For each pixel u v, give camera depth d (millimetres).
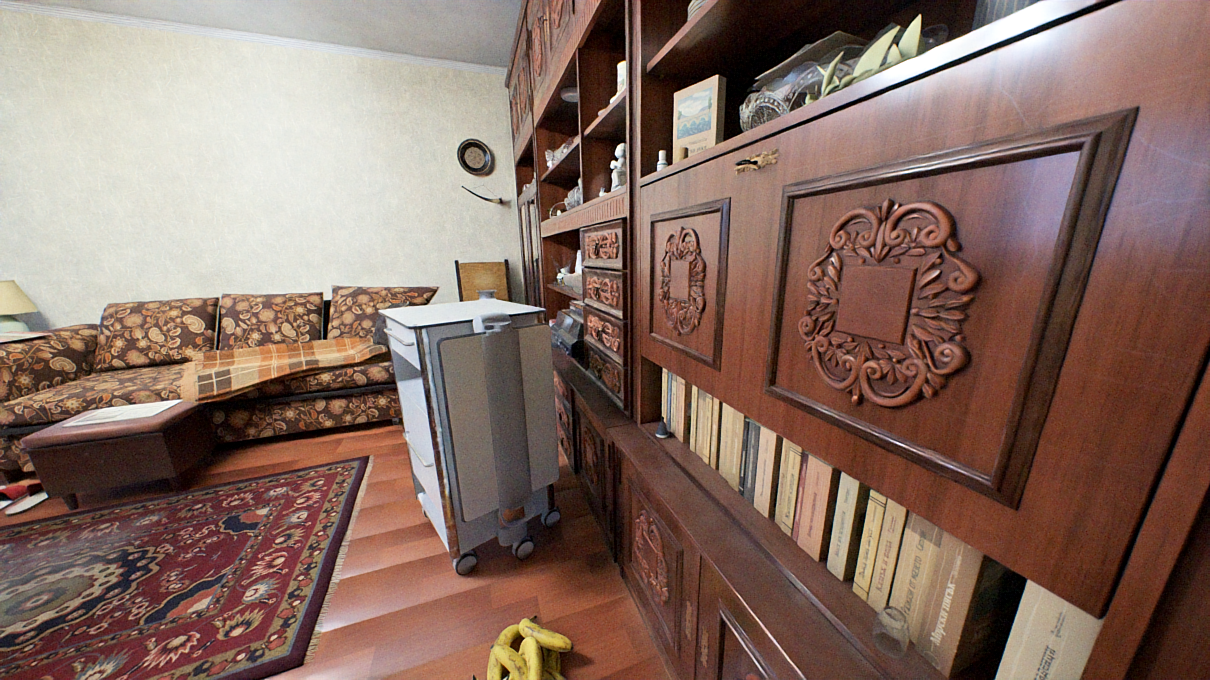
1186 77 235
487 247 3260
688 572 801
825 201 479
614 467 1234
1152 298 256
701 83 842
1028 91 300
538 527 1510
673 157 936
